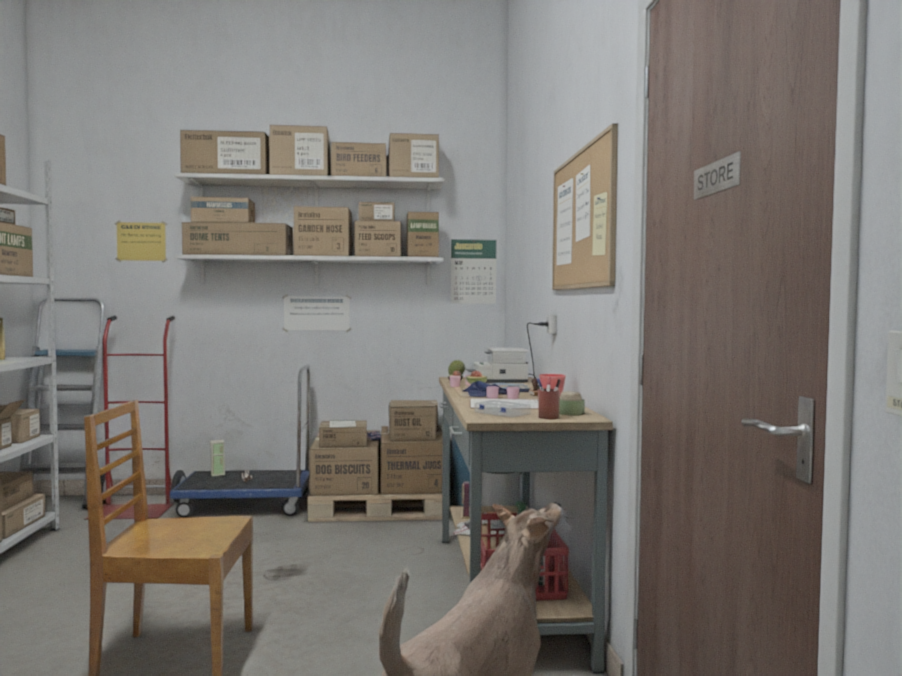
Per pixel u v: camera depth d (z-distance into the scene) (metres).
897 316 1.003
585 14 2.645
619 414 2.236
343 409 4.505
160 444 4.433
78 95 4.288
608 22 2.361
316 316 4.461
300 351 4.466
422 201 4.474
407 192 4.464
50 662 2.367
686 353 1.730
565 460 2.269
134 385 4.402
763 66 1.372
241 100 4.360
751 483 1.414
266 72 4.362
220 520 2.543
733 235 1.492
